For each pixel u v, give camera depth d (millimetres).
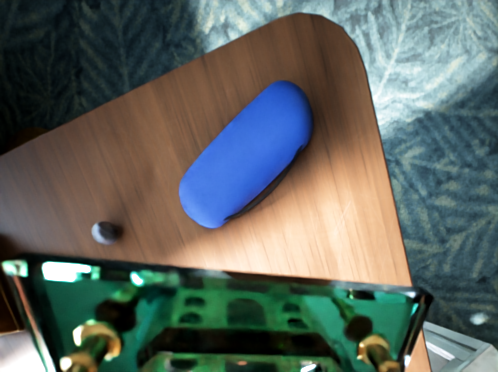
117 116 324
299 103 276
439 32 854
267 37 295
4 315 377
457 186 950
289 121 279
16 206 357
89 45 930
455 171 940
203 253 354
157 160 332
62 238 363
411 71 883
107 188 344
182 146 326
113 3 897
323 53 295
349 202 328
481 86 879
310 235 340
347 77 298
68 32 925
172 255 358
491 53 857
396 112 912
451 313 1053
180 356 74
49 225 360
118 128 327
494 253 992
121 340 70
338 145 314
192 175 301
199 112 316
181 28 900
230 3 875
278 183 305
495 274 1009
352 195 325
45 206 355
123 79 946
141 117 322
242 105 312
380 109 913
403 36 863
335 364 83
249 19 881
